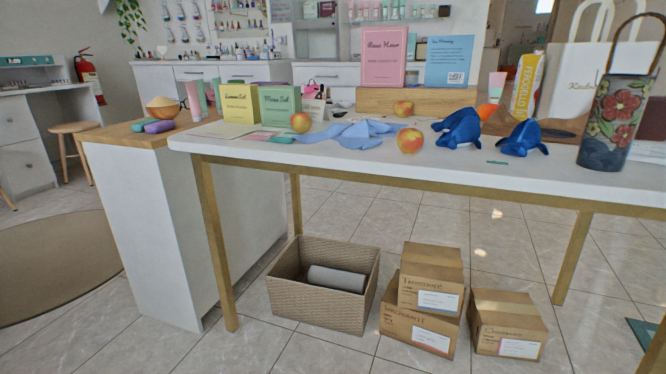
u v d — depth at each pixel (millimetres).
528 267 1507
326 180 2529
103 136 958
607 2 795
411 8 2410
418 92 1067
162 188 956
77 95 2684
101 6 3033
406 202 2151
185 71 2825
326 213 2031
